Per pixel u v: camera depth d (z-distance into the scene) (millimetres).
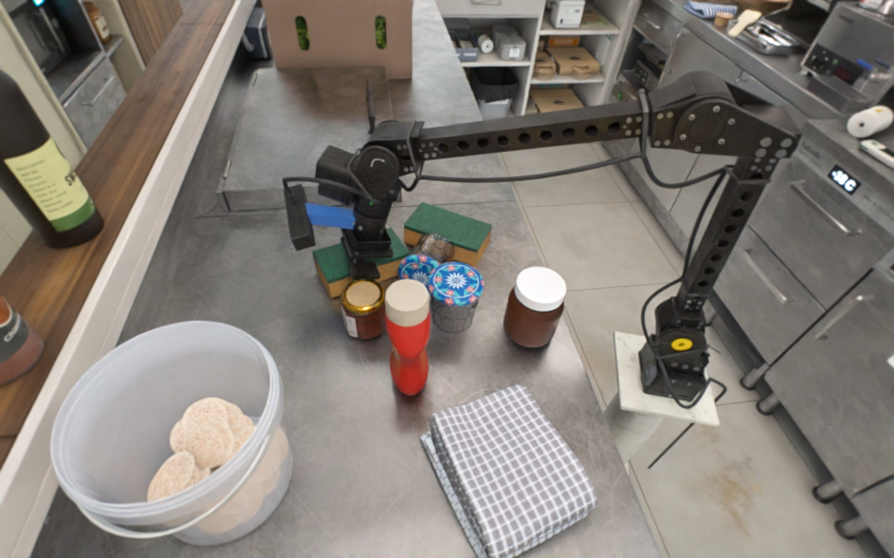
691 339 752
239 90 1270
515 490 512
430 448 579
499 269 842
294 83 1202
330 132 1043
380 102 1153
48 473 453
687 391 835
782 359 1490
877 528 1232
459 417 569
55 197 558
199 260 821
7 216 1614
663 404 854
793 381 1455
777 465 1537
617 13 2467
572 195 2525
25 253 595
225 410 568
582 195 2530
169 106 873
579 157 2796
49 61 2079
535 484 516
